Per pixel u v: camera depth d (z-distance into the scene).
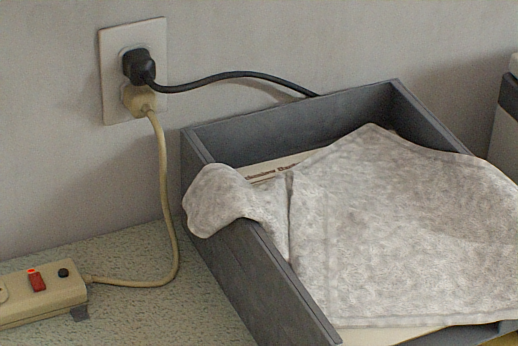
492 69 1.362
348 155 1.208
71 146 1.156
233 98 1.213
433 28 1.279
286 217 1.099
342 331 1.011
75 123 1.141
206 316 1.135
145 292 1.158
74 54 1.092
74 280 1.125
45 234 1.210
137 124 1.177
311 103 1.213
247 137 1.202
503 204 1.084
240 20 1.155
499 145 1.306
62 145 1.150
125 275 1.176
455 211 1.133
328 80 1.257
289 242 1.082
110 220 1.239
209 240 1.162
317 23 1.202
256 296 1.073
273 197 1.071
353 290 1.046
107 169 1.195
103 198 1.216
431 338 1.026
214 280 1.176
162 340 1.106
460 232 1.112
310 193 1.114
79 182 1.189
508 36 1.341
